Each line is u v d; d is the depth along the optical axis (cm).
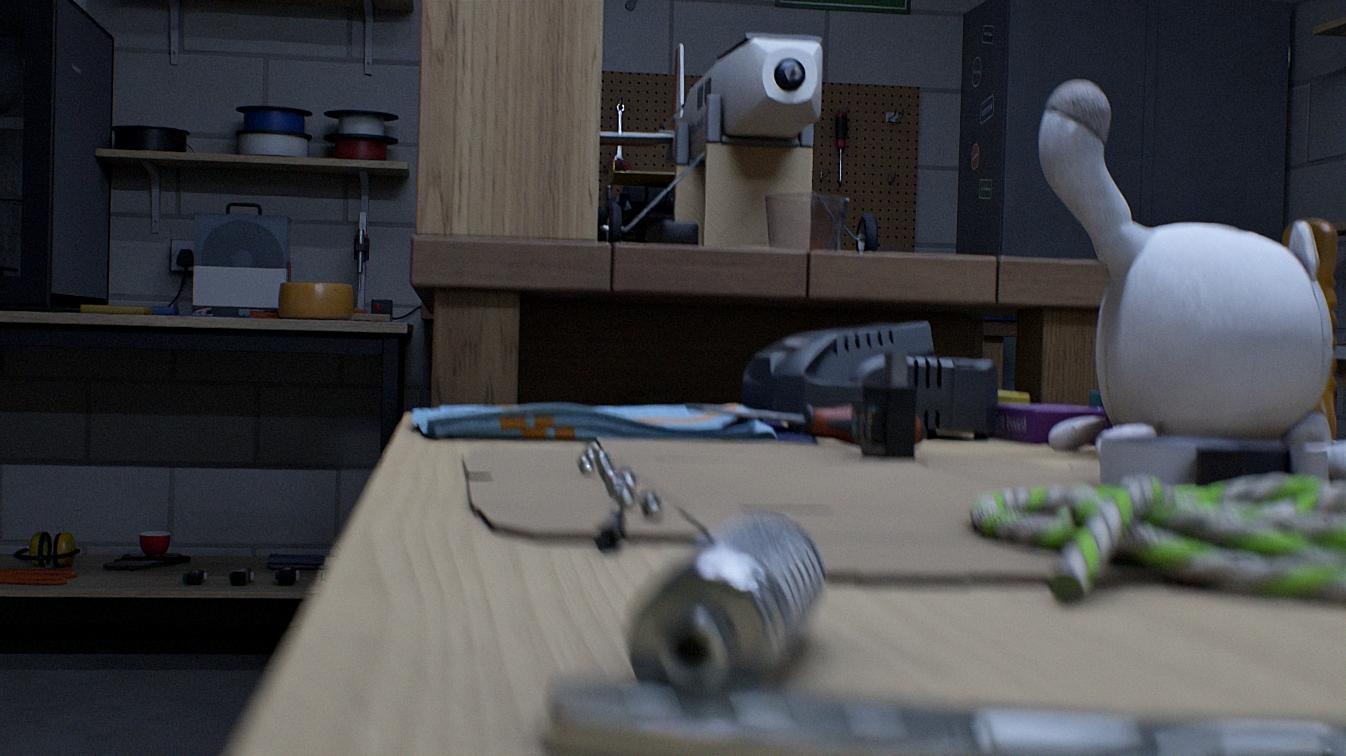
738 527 31.7
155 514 448.3
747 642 25.9
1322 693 29.8
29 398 443.0
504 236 131.5
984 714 24.4
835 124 469.2
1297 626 37.3
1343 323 420.9
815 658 31.8
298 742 24.2
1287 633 36.3
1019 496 57.1
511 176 131.4
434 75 130.4
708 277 133.6
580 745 23.6
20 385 442.6
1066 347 141.1
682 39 464.9
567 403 170.4
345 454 454.7
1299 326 90.3
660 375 171.7
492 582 40.5
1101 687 29.8
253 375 450.8
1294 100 448.2
